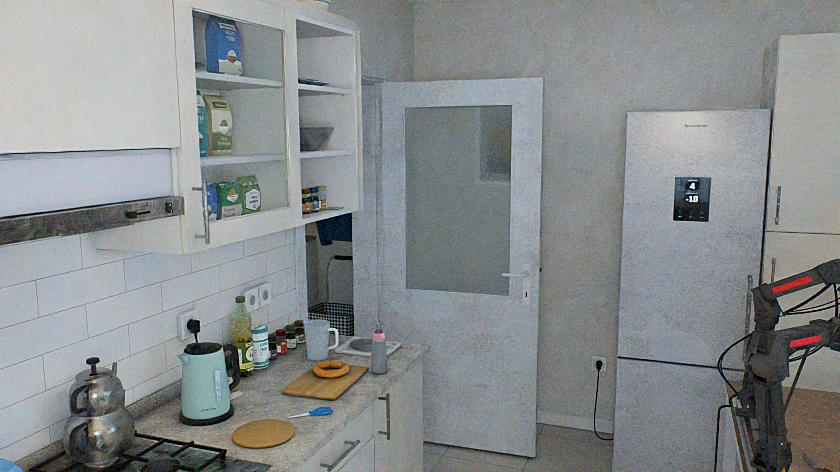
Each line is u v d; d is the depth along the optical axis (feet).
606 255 12.757
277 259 9.233
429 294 12.338
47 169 4.690
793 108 9.618
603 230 12.711
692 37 11.697
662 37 11.870
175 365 7.427
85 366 6.281
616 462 11.061
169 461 5.805
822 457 6.819
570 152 12.727
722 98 11.663
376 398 7.565
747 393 7.574
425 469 11.804
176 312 7.400
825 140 9.531
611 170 12.504
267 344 8.341
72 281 6.098
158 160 5.686
